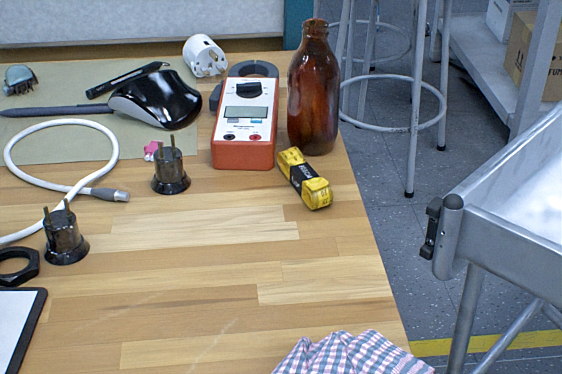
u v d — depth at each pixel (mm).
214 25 998
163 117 821
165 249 658
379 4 3434
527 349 1666
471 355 1651
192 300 604
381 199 2146
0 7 951
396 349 524
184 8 979
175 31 997
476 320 1741
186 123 833
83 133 824
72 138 815
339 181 748
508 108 2201
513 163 960
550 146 1059
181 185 729
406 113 2572
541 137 1007
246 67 914
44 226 626
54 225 625
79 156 784
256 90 828
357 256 650
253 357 553
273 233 677
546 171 1051
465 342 1088
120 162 777
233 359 552
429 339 1691
